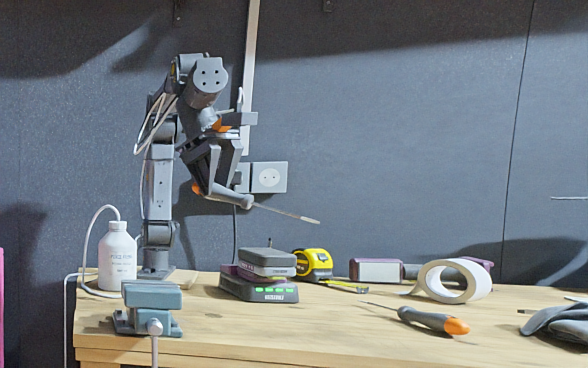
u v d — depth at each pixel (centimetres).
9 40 149.5
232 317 97.4
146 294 79.2
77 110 148.0
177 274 131.2
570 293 125.6
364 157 137.8
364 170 138.1
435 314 91.7
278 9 138.0
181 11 141.0
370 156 137.6
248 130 139.9
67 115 148.5
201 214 144.9
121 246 115.2
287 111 139.5
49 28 147.4
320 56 137.4
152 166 125.2
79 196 149.9
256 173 137.6
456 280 126.7
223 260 145.1
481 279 109.1
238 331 88.7
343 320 97.6
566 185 132.6
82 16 145.7
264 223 142.6
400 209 137.7
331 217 140.1
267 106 140.1
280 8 137.9
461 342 87.2
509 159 133.6
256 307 105.2
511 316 104.4
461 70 133.5
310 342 84.2
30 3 147.7
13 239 154.3
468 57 133.1
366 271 129.9
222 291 118.8
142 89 144.7
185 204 145.4
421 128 135.6
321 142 138.9
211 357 82.8
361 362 79.3
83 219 150.3
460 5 132.6
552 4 130.3
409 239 138.0
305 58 138.0
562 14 130.2
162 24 142.5
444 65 133.9
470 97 133.7
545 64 131.3
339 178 139.0
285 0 137.6
